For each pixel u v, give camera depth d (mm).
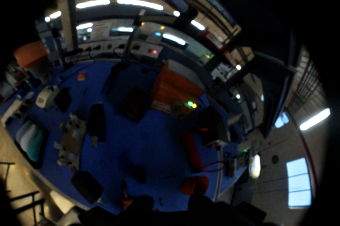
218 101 1364
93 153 144
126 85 259
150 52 269
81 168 109
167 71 161
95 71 217
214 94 574
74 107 139
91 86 191
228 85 405
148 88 289
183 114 253
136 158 191
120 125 203
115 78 251
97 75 216
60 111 95
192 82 180
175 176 204
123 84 255
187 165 241
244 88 265
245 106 2318
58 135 80
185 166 237
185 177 222
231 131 520
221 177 300
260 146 1179
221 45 89
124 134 200
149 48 245
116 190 135
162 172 203
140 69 335
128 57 723
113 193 127
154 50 260
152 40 1213
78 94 154
